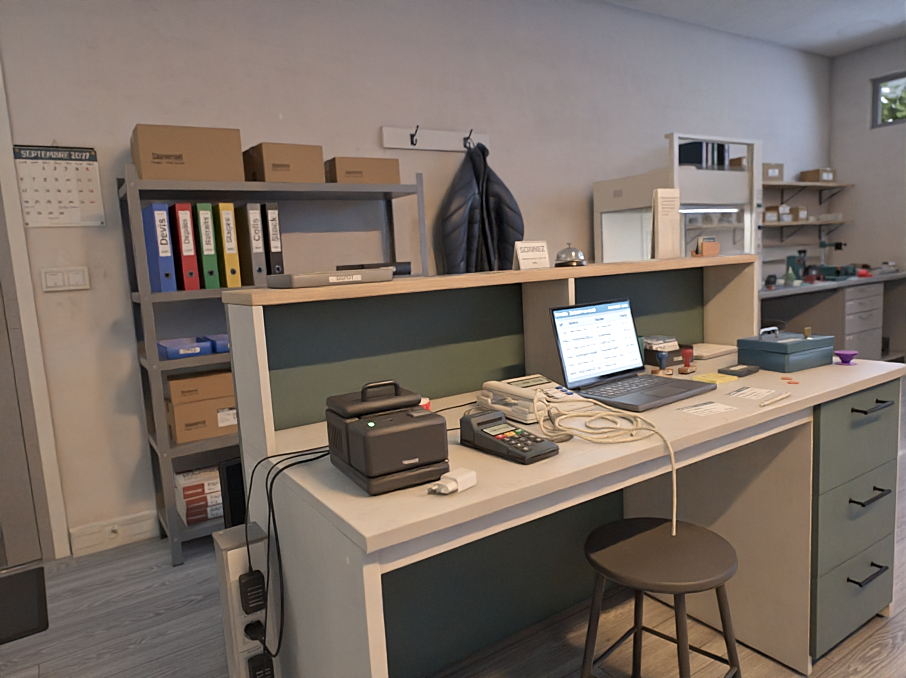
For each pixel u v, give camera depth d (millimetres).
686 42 4306
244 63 2728
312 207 2944
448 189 3347
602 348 1584
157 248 2258
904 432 3429
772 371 1677
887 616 1766
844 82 5275
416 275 2832
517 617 1790
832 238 5502
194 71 2621
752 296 1998
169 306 2637
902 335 5072
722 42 4520
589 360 1550
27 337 2364
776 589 1592
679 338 2094
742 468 1632
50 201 2377
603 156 3956
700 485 1747
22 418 2381
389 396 1047
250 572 1123
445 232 3162
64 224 2407
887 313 5144
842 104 5308
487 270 3333
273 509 1080
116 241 2512
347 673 933
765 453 1573
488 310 1650
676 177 3307
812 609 1521
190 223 2312
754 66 4752
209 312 2727
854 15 4378
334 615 951
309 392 1396
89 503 2530
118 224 2511
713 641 1724
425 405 1438
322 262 2992
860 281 4374
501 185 3297
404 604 1577
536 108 3632
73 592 2202
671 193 1915
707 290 2131
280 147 2497
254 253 2447
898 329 5091
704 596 1780
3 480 2370
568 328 1528
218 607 2047
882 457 1643
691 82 4367
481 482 977
